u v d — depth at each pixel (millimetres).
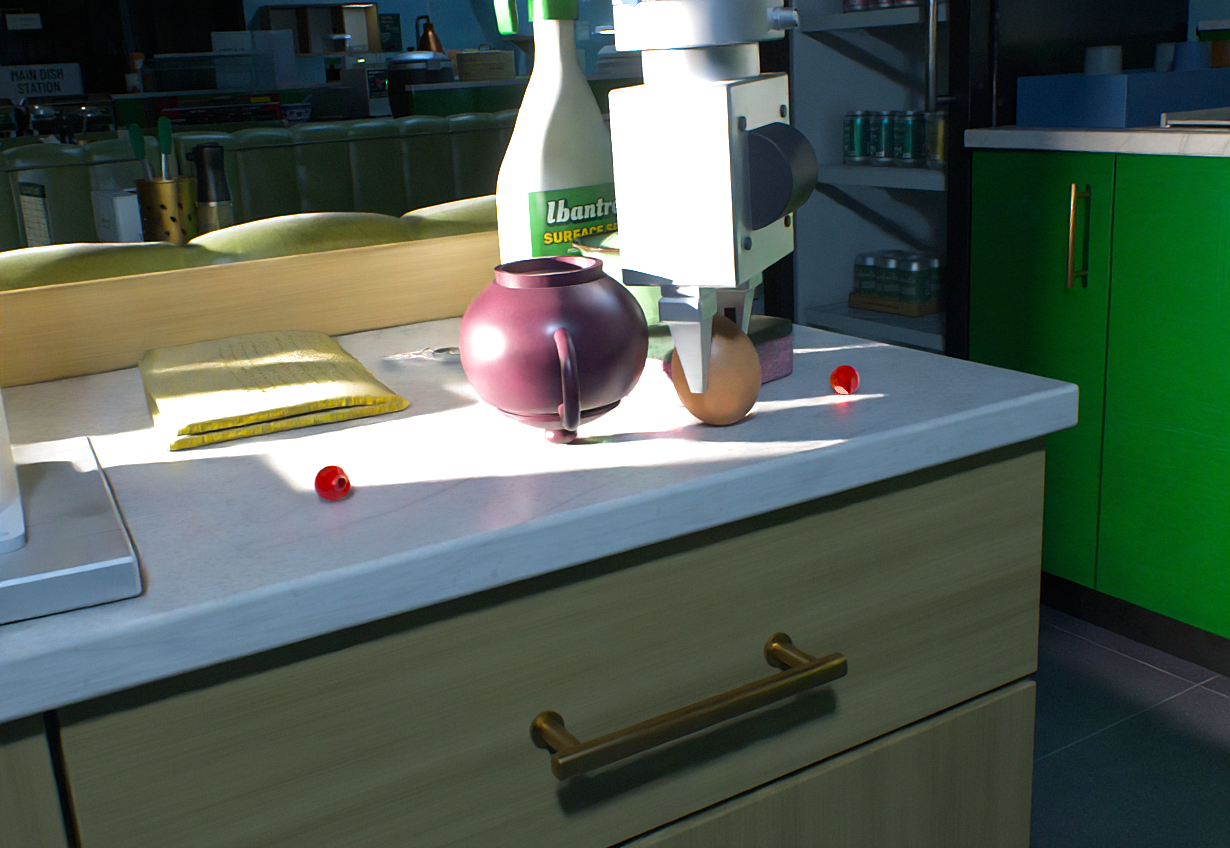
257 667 483
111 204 2121
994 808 740
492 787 550
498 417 679
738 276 572
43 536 482
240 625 461
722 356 616
